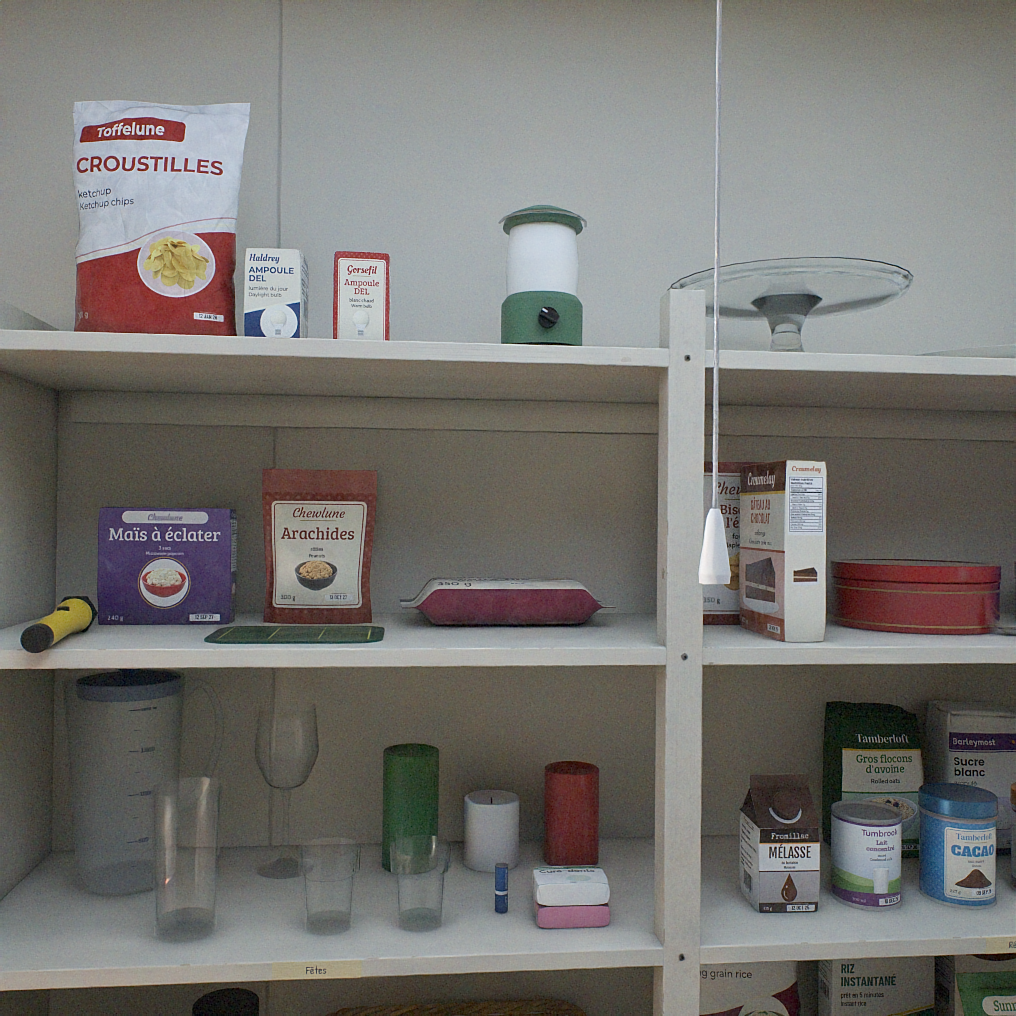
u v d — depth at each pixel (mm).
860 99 1335
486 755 1275
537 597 1110
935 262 1344
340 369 1006
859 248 1333
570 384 1103
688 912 963
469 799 1179
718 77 416
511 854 1166
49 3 1227
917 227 1342
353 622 1134
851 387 1103
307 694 1252
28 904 1049
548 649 952
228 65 1249
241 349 924
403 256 1270
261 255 1044
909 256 1341
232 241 1068
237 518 1245
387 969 933
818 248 1327
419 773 1149
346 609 1129
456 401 1255
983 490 1349
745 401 1249
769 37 1323
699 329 969
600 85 1298
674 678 963
